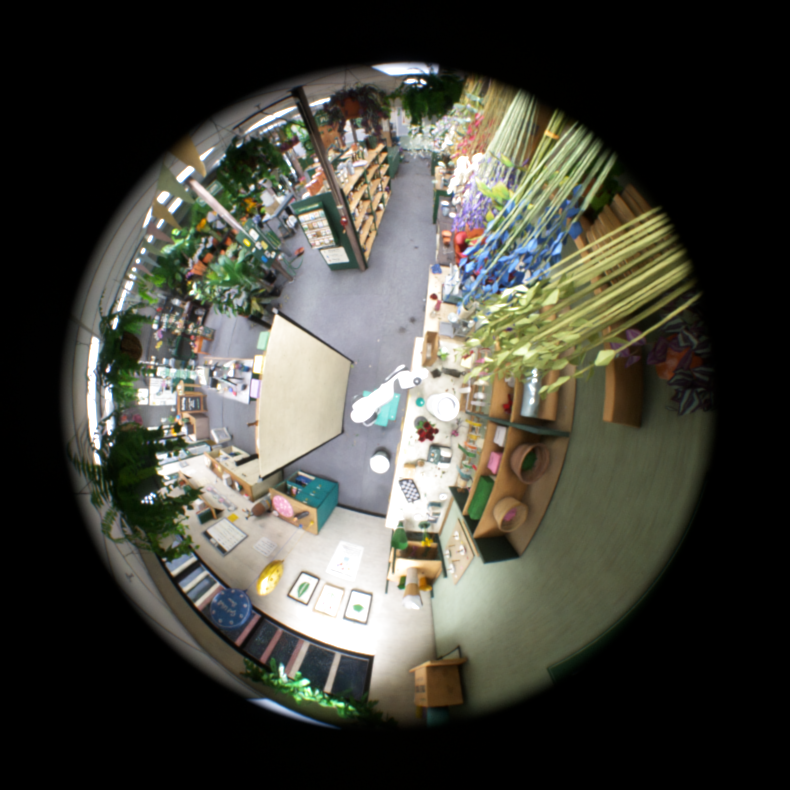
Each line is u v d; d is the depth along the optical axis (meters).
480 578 0.552
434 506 1.435
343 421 2.532
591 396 0.312
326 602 0.771
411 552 1.360
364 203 1.639
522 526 0.475
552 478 0.418
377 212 2.356
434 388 1.503
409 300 2.419
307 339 1.211
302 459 2.625
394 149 1.669
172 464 1.390
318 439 1.672
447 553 1.036
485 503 0.681
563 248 0.316
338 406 2.163
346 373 2.282
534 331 0.110
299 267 2.675
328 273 2.587
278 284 2.734
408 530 1.633
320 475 2.586
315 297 2.608
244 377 1.751
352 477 2.519
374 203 1.926
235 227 0.989
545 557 0.282
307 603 0.696
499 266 0.179
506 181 0.093
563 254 0.330
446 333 1.570
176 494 0.981
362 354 2.499
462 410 1.465
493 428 0.765
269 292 2.483
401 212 2.425
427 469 1.508
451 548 1.045
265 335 0.911
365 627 0.586
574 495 0.294
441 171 1.340
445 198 1.600
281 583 0.811
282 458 1.059
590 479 0.253
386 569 1.338
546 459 0.462
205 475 1.752
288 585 0.822
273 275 2.619
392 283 2.449
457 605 0.564
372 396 0.910
